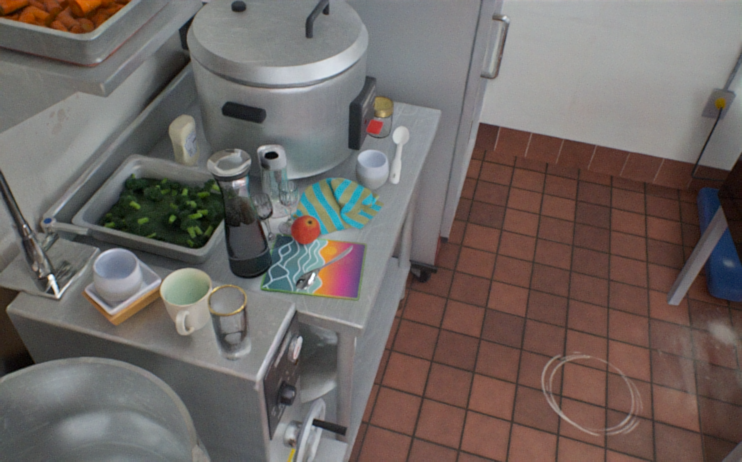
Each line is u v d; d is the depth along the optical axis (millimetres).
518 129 3158
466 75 1899
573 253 2785
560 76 2916
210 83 1486
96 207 1487
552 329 2488
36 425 1183
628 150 3074
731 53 2655
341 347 1464
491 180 3108
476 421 2194
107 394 1178
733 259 2698
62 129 1431
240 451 1372
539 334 2467
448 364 2352
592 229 2896
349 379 1559
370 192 1590
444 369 2334
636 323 2530
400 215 1585
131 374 1109
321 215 1561
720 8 2553
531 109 3066
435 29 1829
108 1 1126
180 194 1516
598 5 2666
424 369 2330
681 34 2655
